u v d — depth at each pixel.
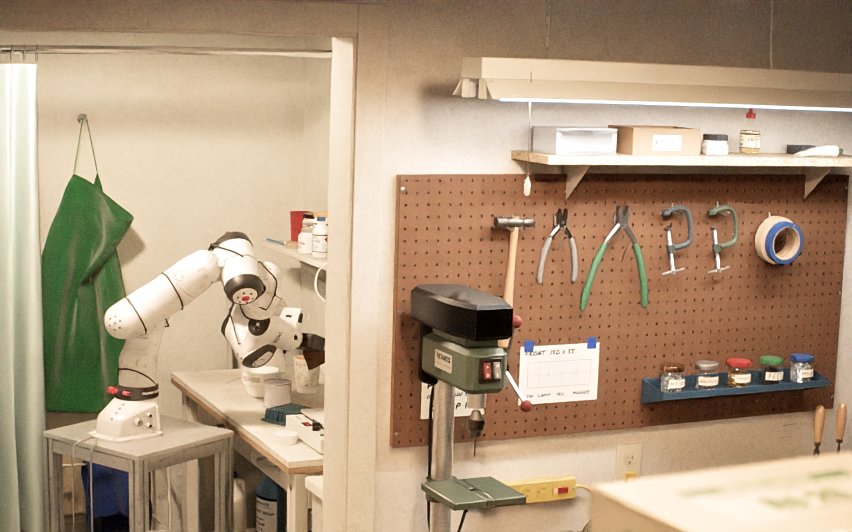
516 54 3.363
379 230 3.279
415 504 3.421
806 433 3.847
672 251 3.529
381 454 3.369
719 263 3.595
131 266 5.246
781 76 3.181
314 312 5.389
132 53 4.412
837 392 3.870
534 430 3.496
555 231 3.395
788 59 3.661
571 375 3.506
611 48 3.457
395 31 3.241
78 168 5.122
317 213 4.992
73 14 2.949
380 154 3.255
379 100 3.237
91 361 5.184
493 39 3.335
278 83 5.366
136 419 4.330
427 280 3.327
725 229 3.624
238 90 5.311
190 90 5.241
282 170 5.418
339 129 3.290
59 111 5.067
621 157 3.309
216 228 5.351
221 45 5.262
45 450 4.384
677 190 3.554
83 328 5.156
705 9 3.545
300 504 4.195
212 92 5.274
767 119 3.660
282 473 4.390
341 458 3.343
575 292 3.481
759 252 3.632
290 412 4.537
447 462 3.254
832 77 3.237
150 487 5.076
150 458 4.212
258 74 5.331
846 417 3.769
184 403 5.171
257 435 4.400
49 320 5.090
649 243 3.543
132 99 5.163
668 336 3.601
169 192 5.263
